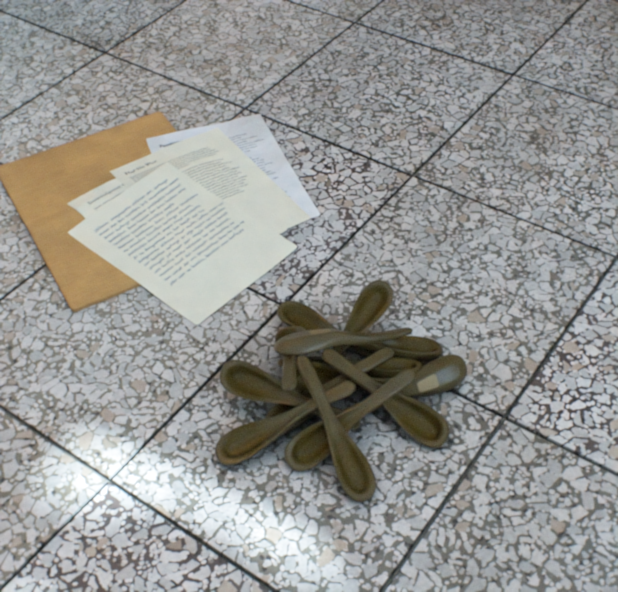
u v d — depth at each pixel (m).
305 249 1.076
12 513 0.847
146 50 1.391
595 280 1.024
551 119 1.233
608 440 0.878
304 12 1.451
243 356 0.967
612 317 0.986
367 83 1.308
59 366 0.966
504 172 1.160
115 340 0.989
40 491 0.862
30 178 1.181
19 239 1.106
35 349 0.984
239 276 1.048
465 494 0.844
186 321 1.004
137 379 0.950
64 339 0.992
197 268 1.054
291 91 1.301
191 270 1.053
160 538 0.823
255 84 1.316
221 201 1.132
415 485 0.851
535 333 0.974
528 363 0.946
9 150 1.230
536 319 0.988
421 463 0.868
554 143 1.197
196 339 0.985
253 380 0.909
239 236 1.087
